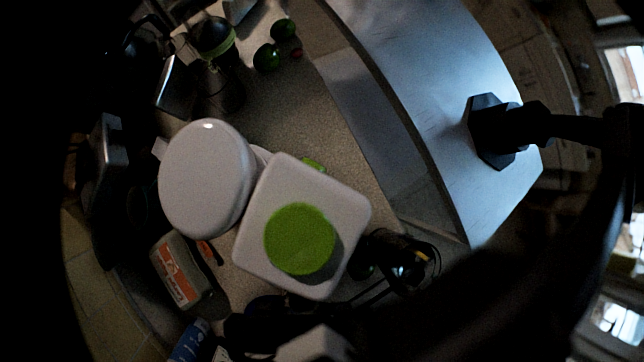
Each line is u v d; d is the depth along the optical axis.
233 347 0.113
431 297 0.054
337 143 0.350
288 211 0.146
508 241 1.957
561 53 0.746
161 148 0.111
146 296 0.188
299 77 0.300
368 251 0.405
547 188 1.577
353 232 0.183
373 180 0.384
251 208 0.150
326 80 0.886
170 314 0.238
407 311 0.054
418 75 0.340
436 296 0.053
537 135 0.312
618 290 0.984
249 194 0.156
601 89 0.643
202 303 0.293
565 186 1.362
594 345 0.842
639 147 0.050
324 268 0.179
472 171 0.420
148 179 0.200
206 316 0.298
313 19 0.941
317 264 0.160
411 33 0.316
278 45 0.266
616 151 0.059
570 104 0.785
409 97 0.343
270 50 0.224
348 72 0.914
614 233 0.053
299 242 0.153
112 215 0.110
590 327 1.029
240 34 0.224
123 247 0.128
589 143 0.156
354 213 0.181
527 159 0.499
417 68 0.337
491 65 0.402
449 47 0.351
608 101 0.639
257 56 0.221
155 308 0.200
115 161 0.083
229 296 0.317
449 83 0.366
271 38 0.255
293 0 0.824
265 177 0.150
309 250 0.156
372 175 0.382
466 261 0.060
